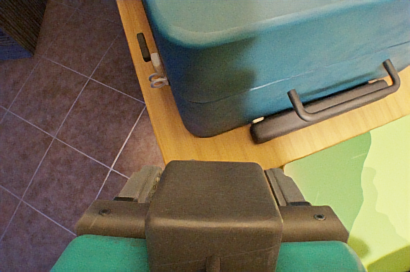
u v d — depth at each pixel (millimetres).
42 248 1045
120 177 1119
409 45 262
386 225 322
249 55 174
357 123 359
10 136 1164
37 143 1156
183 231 59
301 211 100
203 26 149
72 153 1144
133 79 1226
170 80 224
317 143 352
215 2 153
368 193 333
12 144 1155
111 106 1195
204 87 201
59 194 1101
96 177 1119
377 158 344
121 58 1253
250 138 354
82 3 1341
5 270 1020
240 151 350
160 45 171
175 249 60
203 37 148
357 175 339
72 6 1338
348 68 269
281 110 343
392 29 205
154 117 362
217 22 150
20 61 1261
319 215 97
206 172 81
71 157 1140
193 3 153
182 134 356
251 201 66
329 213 98
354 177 338
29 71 1246
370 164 342
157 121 360
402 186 334
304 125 331
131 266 71
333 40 191
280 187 132
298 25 156
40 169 1127
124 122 1177
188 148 351
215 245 60
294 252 77
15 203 1090
